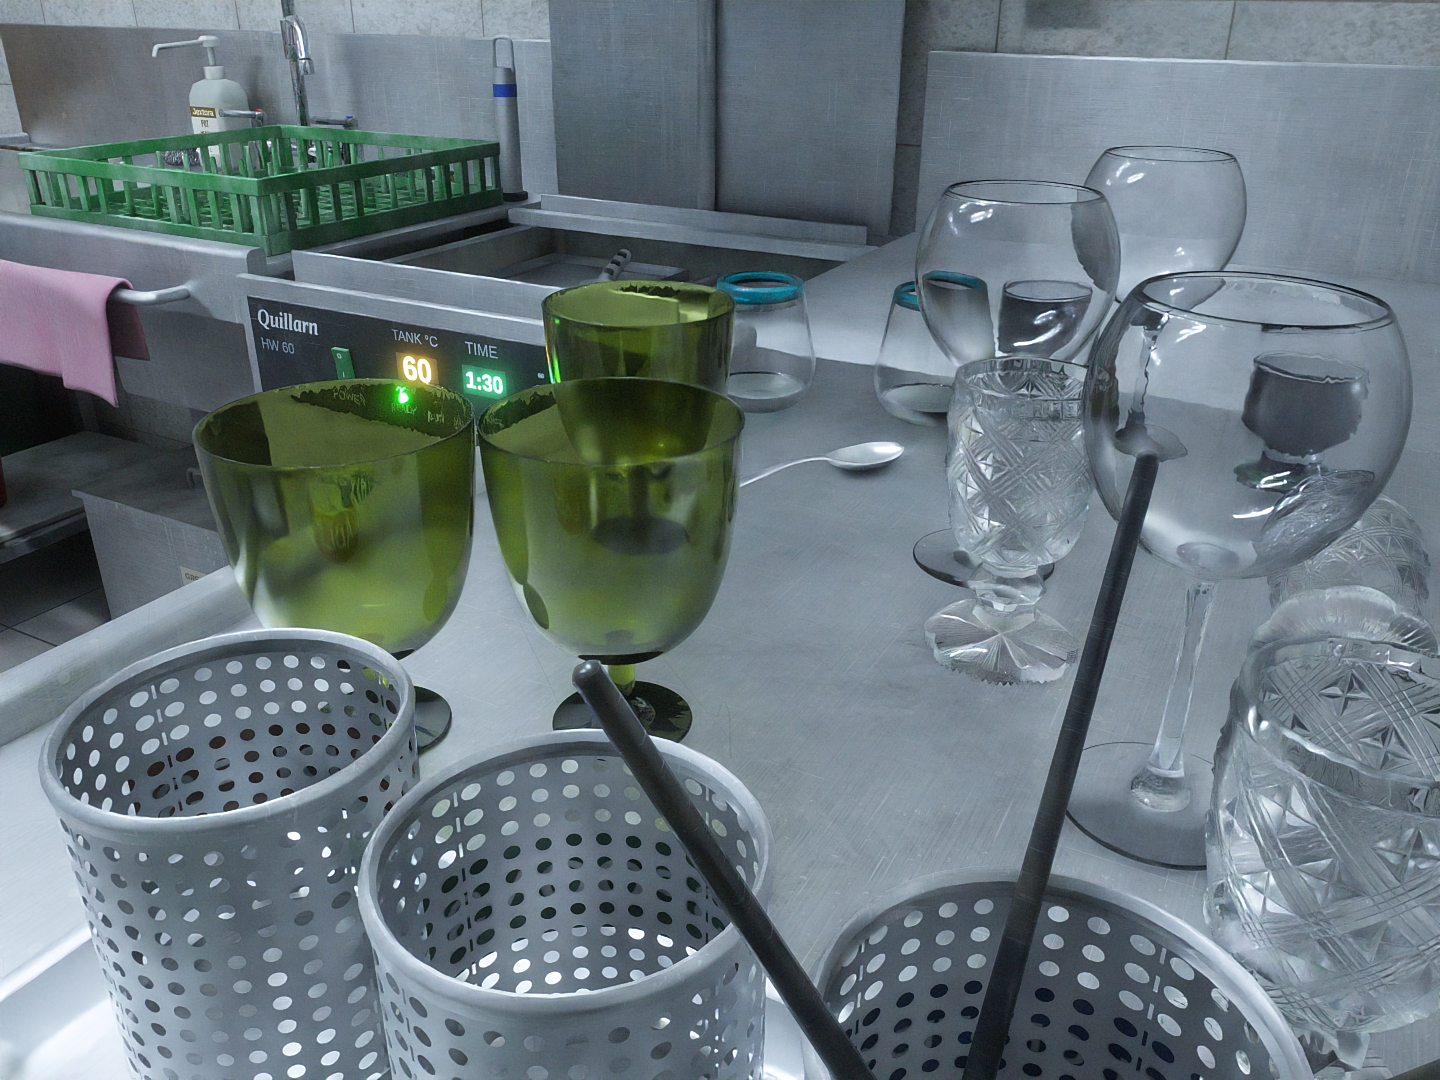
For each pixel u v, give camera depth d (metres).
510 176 1.949
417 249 1.841
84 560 2.691
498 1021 0.248
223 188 1.533
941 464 0.881
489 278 1.352
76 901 0.453
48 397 3.038
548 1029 0.249
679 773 0.334
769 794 0.517
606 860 0.357
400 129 2.135
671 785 0.194
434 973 0.252
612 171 1.902
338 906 0.434
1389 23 1.395
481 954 0.354
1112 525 0.782
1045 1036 0.305
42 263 1.679
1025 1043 0.307
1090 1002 0.294
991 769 0.535
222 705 0.392
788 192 1.768
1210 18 1.481
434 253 1.725
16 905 0.450
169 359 1.764
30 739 0.550
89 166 1.645
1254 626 0.658
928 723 0.568
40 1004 0.391
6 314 1.641
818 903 0.455
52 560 2.690
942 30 1.642
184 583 2.196
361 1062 0.376
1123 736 0.559
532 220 1.879
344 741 0.405
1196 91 1.498
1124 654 0.629
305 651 0.388
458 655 0.622
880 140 1.672
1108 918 0.279
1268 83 1.457
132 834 0.298
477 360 1.312
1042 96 1.588
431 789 0.314
